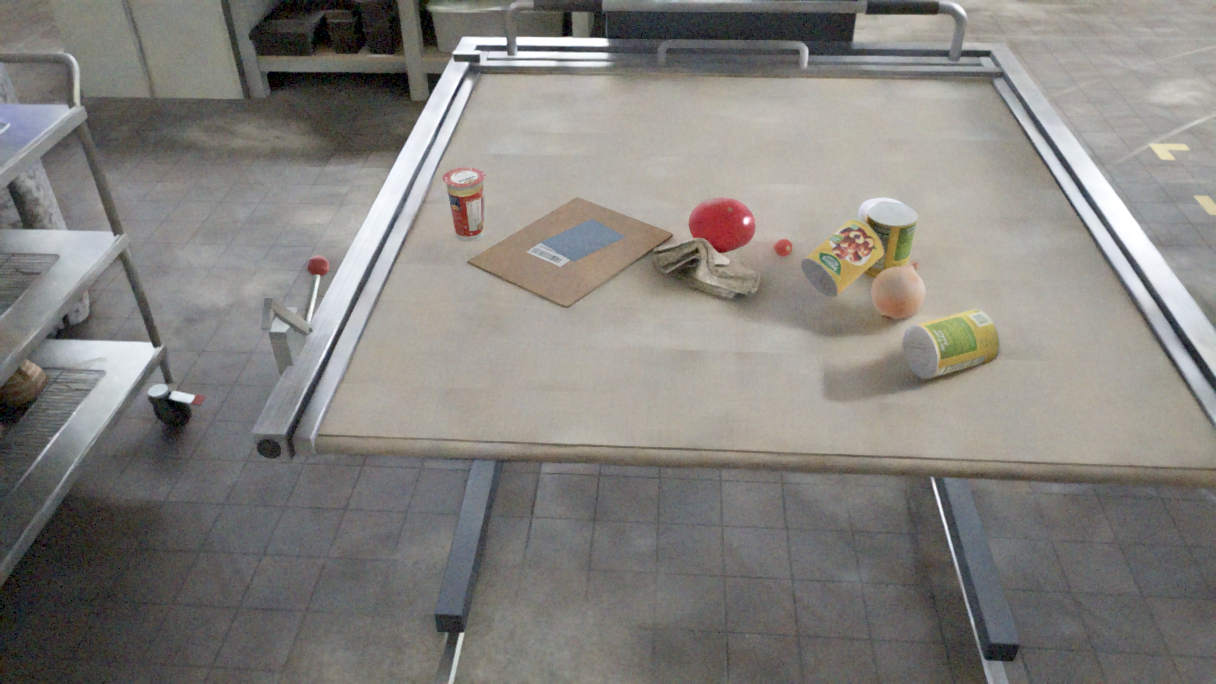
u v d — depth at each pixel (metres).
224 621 2.144
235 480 2.495
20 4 5.656
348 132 4.178
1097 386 1.343
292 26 4.388
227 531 2.355
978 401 1.321
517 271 1.592
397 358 1.417
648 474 2.491
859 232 1.491
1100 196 1.741
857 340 1.435
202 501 2.437
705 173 1.870
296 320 1.328
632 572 2.236
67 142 4.139
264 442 1.270
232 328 3.032
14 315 2.079
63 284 2.174
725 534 2.325
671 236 1.679
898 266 1.548
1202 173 3.763
